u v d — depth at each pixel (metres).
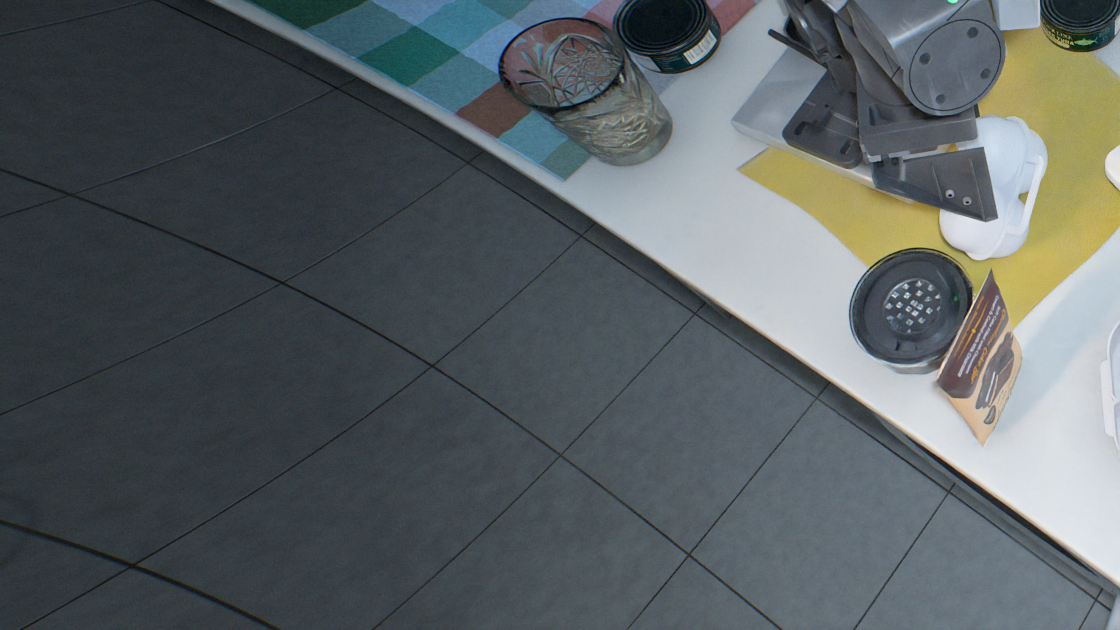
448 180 1.800
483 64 0.777
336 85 1.907
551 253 1.719
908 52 0.386
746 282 0.678
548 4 0.808
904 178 0.530
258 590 1.469
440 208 1.770
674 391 1.581
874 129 0.490
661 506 1.488
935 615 1.396
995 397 0.555
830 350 0.650
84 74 1.901
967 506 1.473
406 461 1.541
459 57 0.780
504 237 1.738
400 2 0.807
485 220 1.756
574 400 1.579
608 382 1.593
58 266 1.724
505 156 0.738
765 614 1.405
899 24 0.381
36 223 1.760
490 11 0.804
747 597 1.417
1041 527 0.590
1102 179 0.714
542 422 1.562
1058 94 0.757
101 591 1.489
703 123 0.750
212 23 1.967
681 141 0.742
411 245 1.733
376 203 1.777
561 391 1.588
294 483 1.536
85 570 1.503
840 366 0.644
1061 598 1.402
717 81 0.771
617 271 1.697
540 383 1.596
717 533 1.464
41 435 1.595
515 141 0.740
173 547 1.507
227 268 1.717
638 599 1.422
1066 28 0.751
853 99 0.723
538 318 1.655
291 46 1.949
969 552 1.438
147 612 1.471
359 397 1.597
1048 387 0.632
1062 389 0.631
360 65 0.780
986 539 1.447
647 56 0.746
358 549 1.483
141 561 1.503
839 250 0.690
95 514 1.537
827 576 1.428
